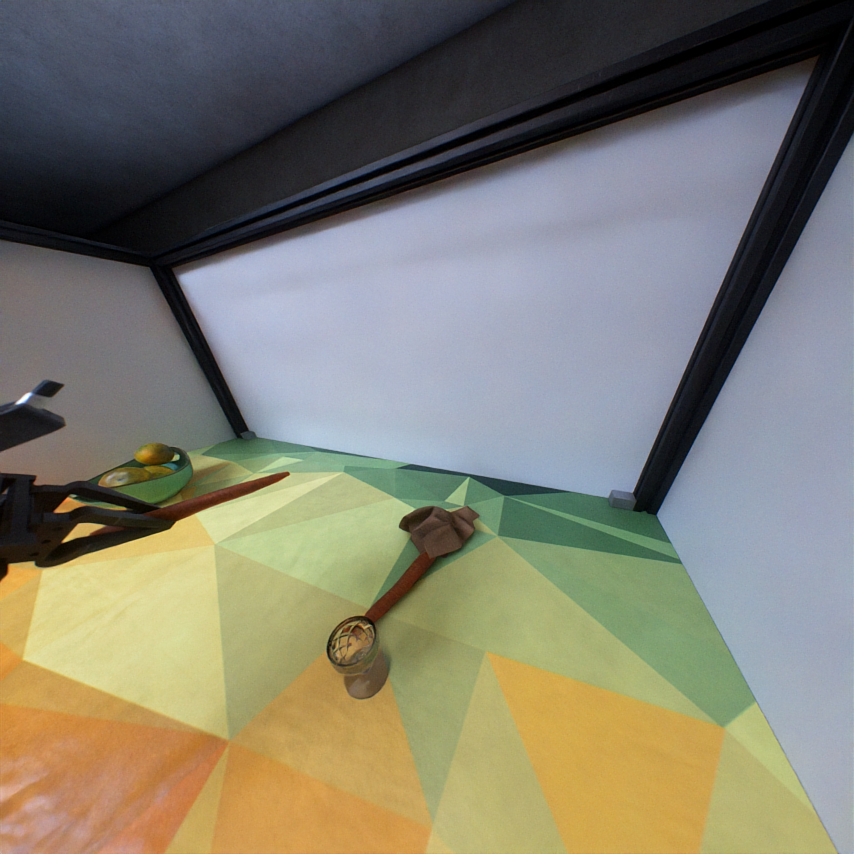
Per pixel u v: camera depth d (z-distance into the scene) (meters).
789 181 0.282
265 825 0.193
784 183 0.284
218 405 1.027
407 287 0.544
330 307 0.646
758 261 0.317
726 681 0.265
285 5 0.721
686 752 0.220
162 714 0.255
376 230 0.516
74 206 1.620
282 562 0.436
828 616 0.204
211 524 0.542
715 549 0.340
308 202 0.515
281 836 0.188
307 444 0.979
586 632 0.314
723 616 0.307
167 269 0.810
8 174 1.327
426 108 0.907
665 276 0.382
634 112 0.320
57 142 1.144
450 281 0.505
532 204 0.404
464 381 0.593
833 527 0.212
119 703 0.264
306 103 1.006
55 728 0.248
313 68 0.883
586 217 0.386
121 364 0.782
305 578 0.404
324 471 0.766
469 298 0.505
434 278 0.514
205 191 1.413
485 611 0.344
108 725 0.249
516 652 0.296
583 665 0.282
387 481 0.694
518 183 0.399
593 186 0.369
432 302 0.538
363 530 0.507
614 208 0.370
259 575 0.412
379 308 0.593
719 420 0.380
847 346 0.226
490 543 0.462
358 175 0.449
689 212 0.344
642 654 0.290
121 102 0.976
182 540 0.497
